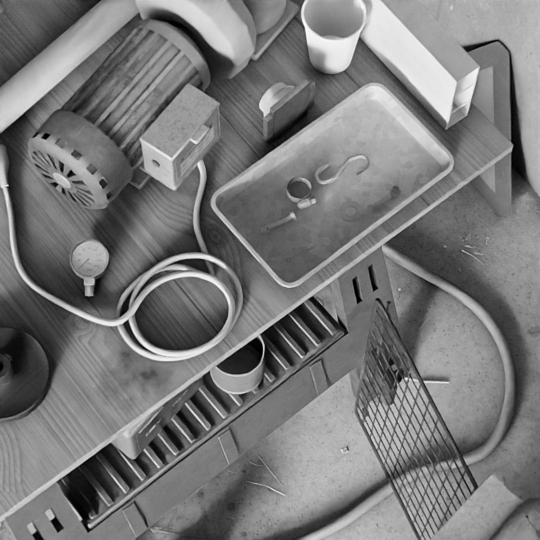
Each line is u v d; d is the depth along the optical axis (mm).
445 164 2039
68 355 1936
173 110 1946
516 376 2771
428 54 1990
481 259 2869
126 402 1910
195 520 2650
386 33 2062
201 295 1974
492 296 2837
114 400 1911
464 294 2815
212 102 1952
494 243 2884
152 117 1957
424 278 2839
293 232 2009
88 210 2024
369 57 2130
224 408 2483
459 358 2784
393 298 2588
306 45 2137
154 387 1919
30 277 1981
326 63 2088
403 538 2641
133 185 2038
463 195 2926
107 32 2106
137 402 1911
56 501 2304
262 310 1966
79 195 1962
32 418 1900
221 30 1965
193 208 2027
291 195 2018
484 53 2747
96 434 1892
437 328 2808
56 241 2004
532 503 2041
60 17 2152
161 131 1933
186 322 1957
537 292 2842
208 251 2000
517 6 2587
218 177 2047
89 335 1948
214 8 1956
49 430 1894
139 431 2347
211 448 2496
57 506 2313
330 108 2095
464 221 2902
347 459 2700
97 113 1926
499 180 2864
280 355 2522
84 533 2403
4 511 1849
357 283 2499
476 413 2740
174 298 1971
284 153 2043
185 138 1929
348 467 2694
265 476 2685
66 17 2152
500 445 2715
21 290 1973
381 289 2546
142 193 2035
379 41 2097
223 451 2525
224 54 2001
